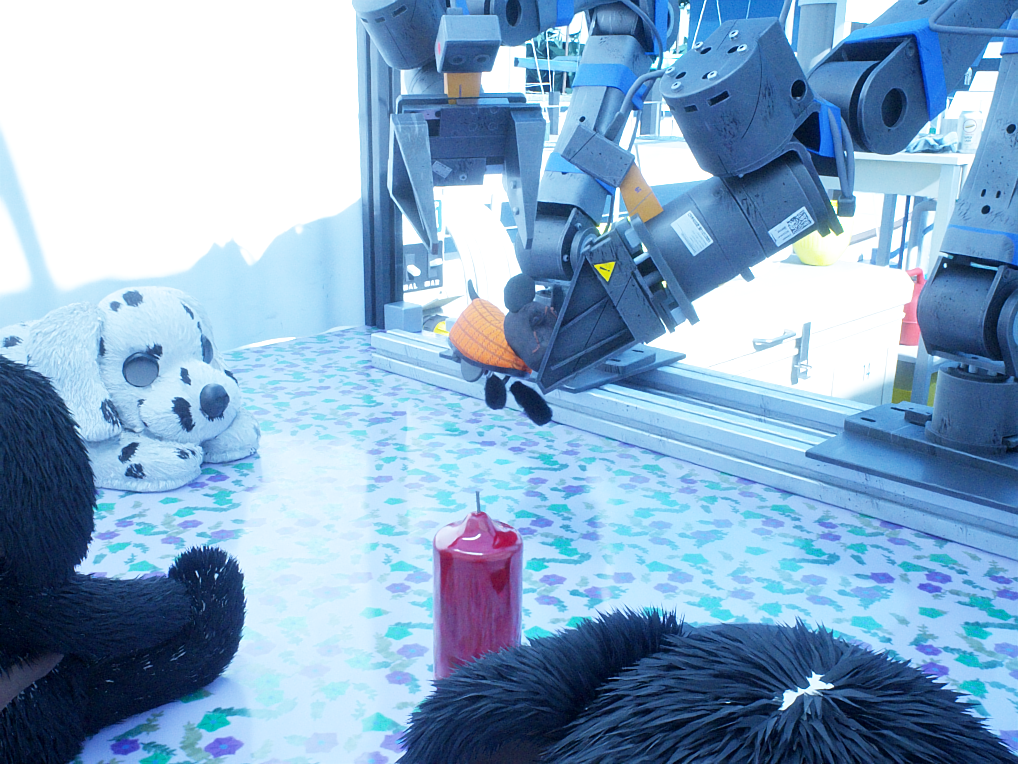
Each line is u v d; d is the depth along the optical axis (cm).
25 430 41.6
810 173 59.7
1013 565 71.2
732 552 72.6
